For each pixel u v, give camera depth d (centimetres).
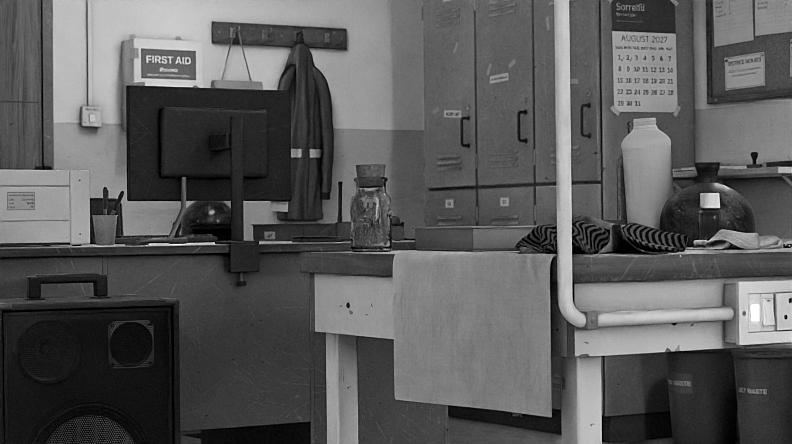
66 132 680.1
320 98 729.4
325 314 277.9
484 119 682.0
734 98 621.0
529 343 225.8
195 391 423.1
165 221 701.8
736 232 259.3
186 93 438.7
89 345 369.3
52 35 677.0
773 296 233.9
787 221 600.9
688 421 600.3
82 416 368.5
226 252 424.6
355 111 748.5
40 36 674.7
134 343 376.7
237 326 429.2
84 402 368.7
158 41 686.7
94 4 686.7
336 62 743.9
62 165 679.2
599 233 235.4
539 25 649.5
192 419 422.7
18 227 405.8
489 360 233.9
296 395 437.7
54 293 404.6
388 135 757.1
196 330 423.4
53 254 401.4
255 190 448.6
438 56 711.0
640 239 248.1
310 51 728.7
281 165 452.6
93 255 406.6
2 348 360.2
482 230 271.8
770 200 608.2
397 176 759.3
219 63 715.0
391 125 757.9
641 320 223.0
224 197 444.0
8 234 404.5
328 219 741.1
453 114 701.4
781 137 603.2
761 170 563.1
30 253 398.5
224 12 716.4
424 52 720.4
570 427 224.3
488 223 680.1
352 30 748.1
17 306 361.5
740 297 230.6
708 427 598.1
